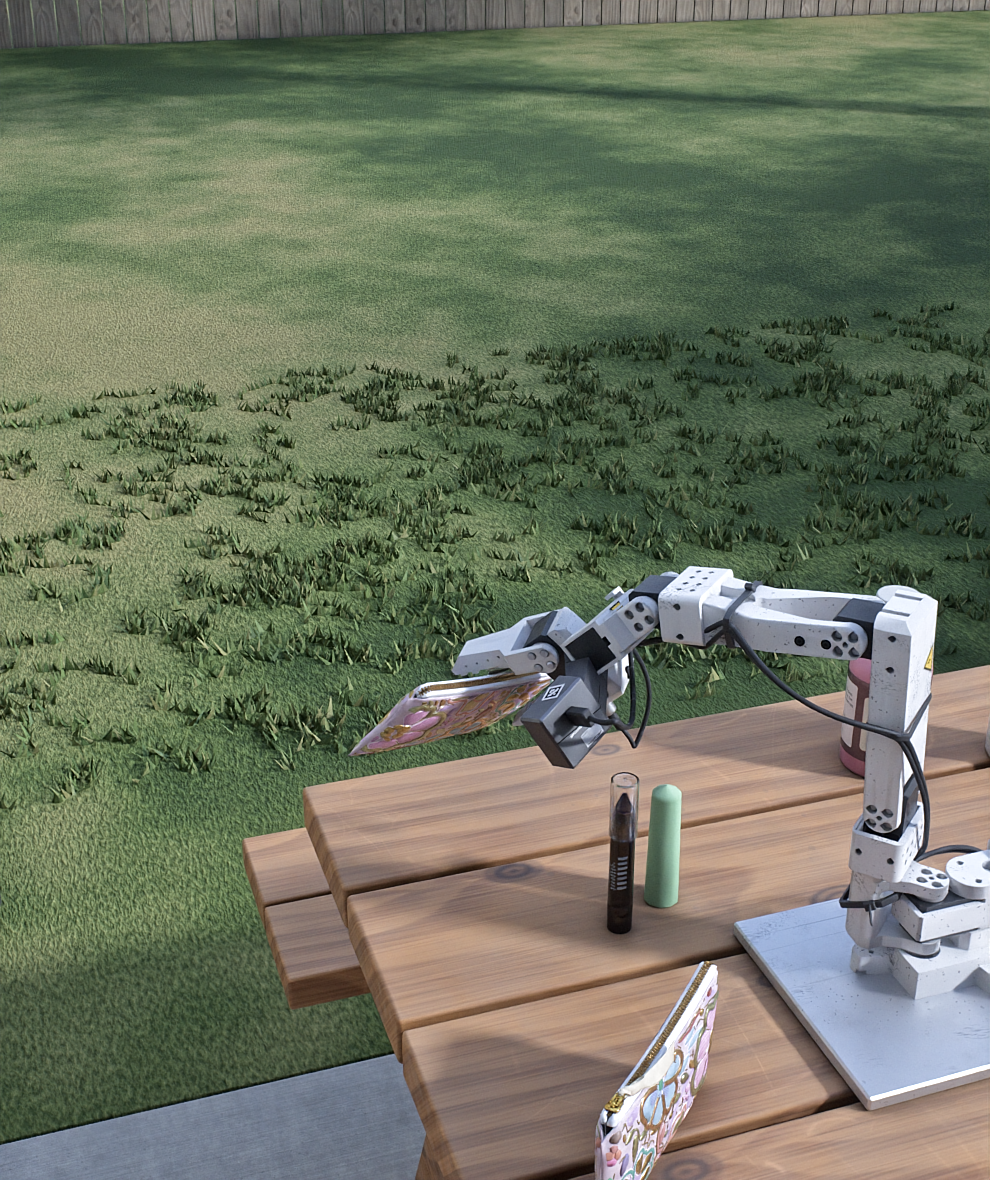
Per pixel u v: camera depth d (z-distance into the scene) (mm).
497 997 1040
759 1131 936
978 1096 962
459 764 1291
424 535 3484
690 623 996
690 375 4451
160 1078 2009
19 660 2960
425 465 3837
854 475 3828
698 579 1015
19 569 3312
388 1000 1039
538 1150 922
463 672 1115
